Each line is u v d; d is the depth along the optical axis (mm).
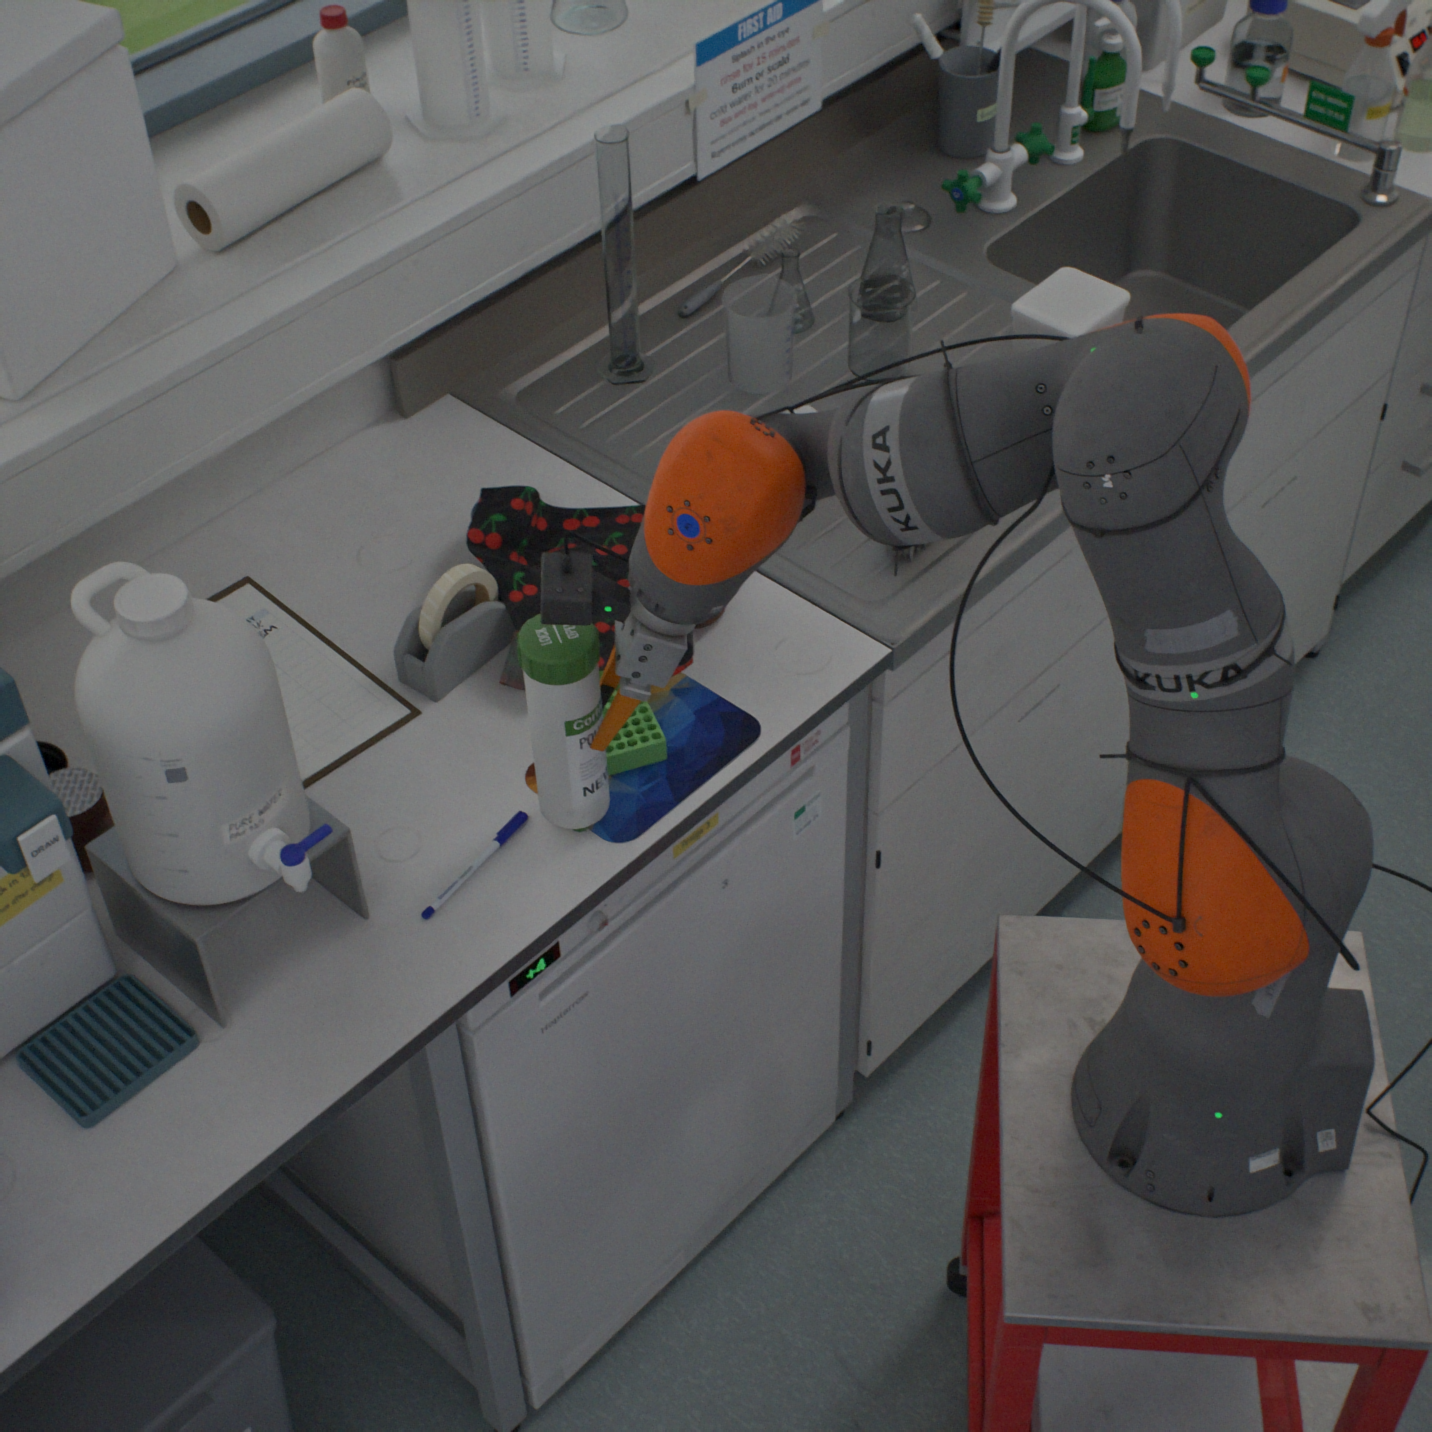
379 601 2367
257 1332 2144
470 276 2528
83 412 2201
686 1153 2558
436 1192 2235
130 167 2259
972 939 2916
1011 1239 1945
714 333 2730
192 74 2637
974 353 2681
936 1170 2859
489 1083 2117
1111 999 2138
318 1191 2752
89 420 2197
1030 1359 1943
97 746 1765
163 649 1730
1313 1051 1906
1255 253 3046
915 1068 2980
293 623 2337
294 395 2402
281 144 2416
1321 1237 1937
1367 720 3446
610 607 1908
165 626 1717
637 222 2761
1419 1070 2953
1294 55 3135
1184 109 3091
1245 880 1678
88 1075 1891
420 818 2128
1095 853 3128
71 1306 1746
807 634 2307
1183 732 1664
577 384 2658
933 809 2603
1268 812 1677
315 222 2445
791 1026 2613
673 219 2814
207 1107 1884
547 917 2030
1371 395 3081
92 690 1744
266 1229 2824
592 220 2648
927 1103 2937
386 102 2643
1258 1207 1955
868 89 3006
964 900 2824
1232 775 1658
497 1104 2150
